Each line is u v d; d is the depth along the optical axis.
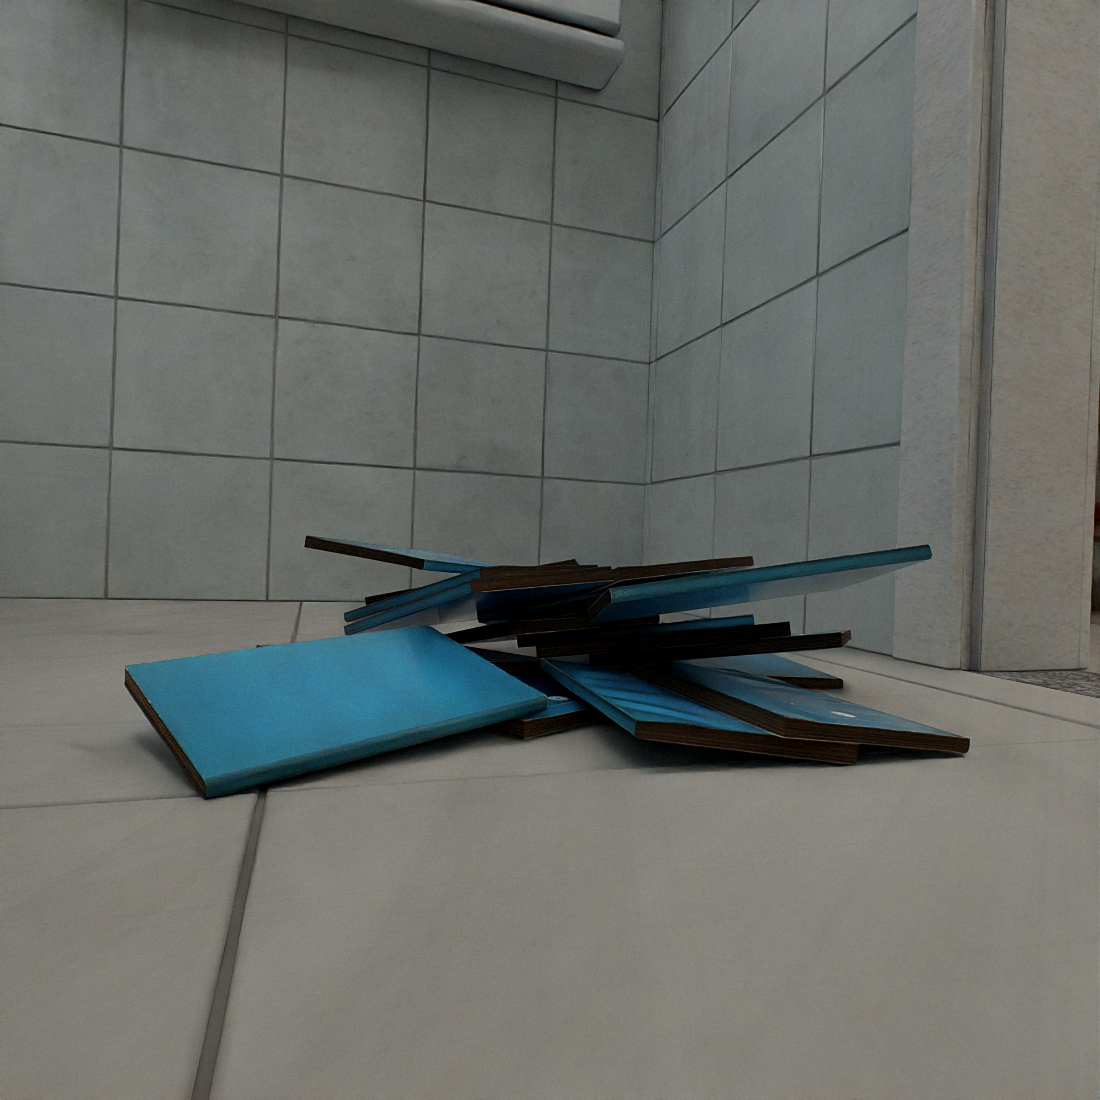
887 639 0.698
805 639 0.440
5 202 0.941
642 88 1.211
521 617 0.521
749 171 0.954
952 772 0.320
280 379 1.045
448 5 1.012
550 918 0.182
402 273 1.096
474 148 1.126
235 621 0.794
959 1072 0.132
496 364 1.142
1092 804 0.284
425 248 1.106
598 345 1.194
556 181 1.168
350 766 0.300
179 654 0.559
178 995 0.146
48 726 0.342
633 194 1.209
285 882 0.195
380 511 1.091
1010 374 0.622
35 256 0.952
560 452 1.177
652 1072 0.129
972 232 0.622
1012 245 0.620
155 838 0.220
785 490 0.858
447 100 1.113
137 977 0.151
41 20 0.950
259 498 1.040
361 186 1.076
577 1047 0.135
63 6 0.957
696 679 0.395
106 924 0.171
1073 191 0.641
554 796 0.270
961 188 0.624
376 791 0.269
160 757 0.301
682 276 1.122
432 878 0.201
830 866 0.218
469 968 0.159
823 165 0.812
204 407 1.016
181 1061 0.128
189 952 0.161
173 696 0.306
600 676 0.418
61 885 0.189
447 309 1.117
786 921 0.184
